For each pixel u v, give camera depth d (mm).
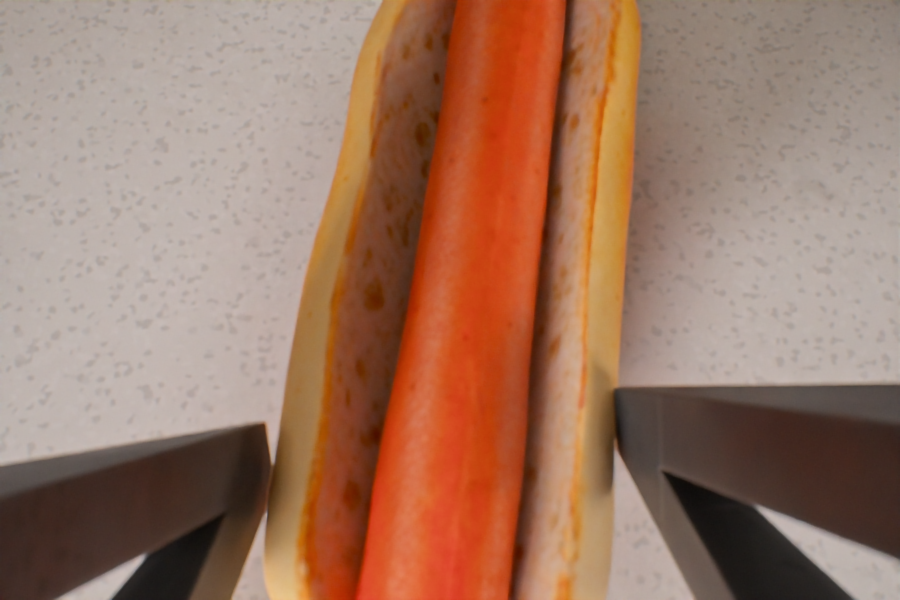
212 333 151
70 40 181
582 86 141
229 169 167
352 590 108
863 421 58
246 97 175
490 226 121
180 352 149
